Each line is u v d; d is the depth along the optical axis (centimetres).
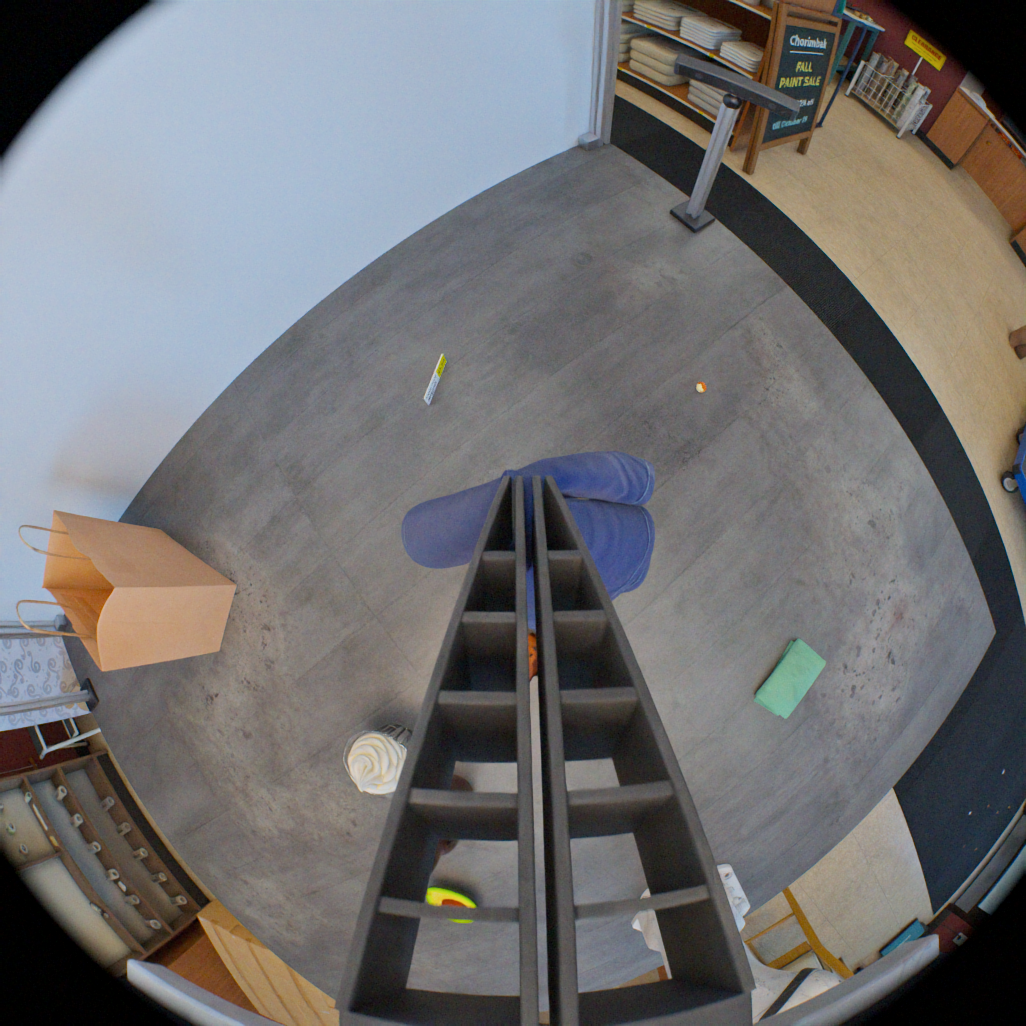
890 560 53.4
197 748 55.9
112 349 39.3
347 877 51.6
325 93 32.4
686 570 55.8
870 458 55.8
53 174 13.9
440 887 48.1
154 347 45.6
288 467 61.2
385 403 61.4
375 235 60.6
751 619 54.2
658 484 57.5
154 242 33.4
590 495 14.5
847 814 47.6
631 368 59.9
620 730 6.0
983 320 133.6
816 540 54.9
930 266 139.6
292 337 64.4
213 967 74.4
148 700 57.5
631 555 17.2
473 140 53.9
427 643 56.5
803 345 59.0
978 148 103.8
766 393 58.3
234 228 41.4
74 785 104.3
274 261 51.2
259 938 48.8
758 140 128.4
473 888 50.6
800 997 15.0
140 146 21.3
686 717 53.0
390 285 64.4
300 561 59.1
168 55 13.7
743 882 47.5
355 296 64.6
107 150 18.1
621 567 17.1
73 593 41.3
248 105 27.2
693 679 53.7
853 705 50.8
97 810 108.1
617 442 58.6
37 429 34.5
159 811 54.1
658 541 56.5
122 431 50.7
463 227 65.2
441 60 36.4
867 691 50.9
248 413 63.0
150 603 41.5
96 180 19.9
